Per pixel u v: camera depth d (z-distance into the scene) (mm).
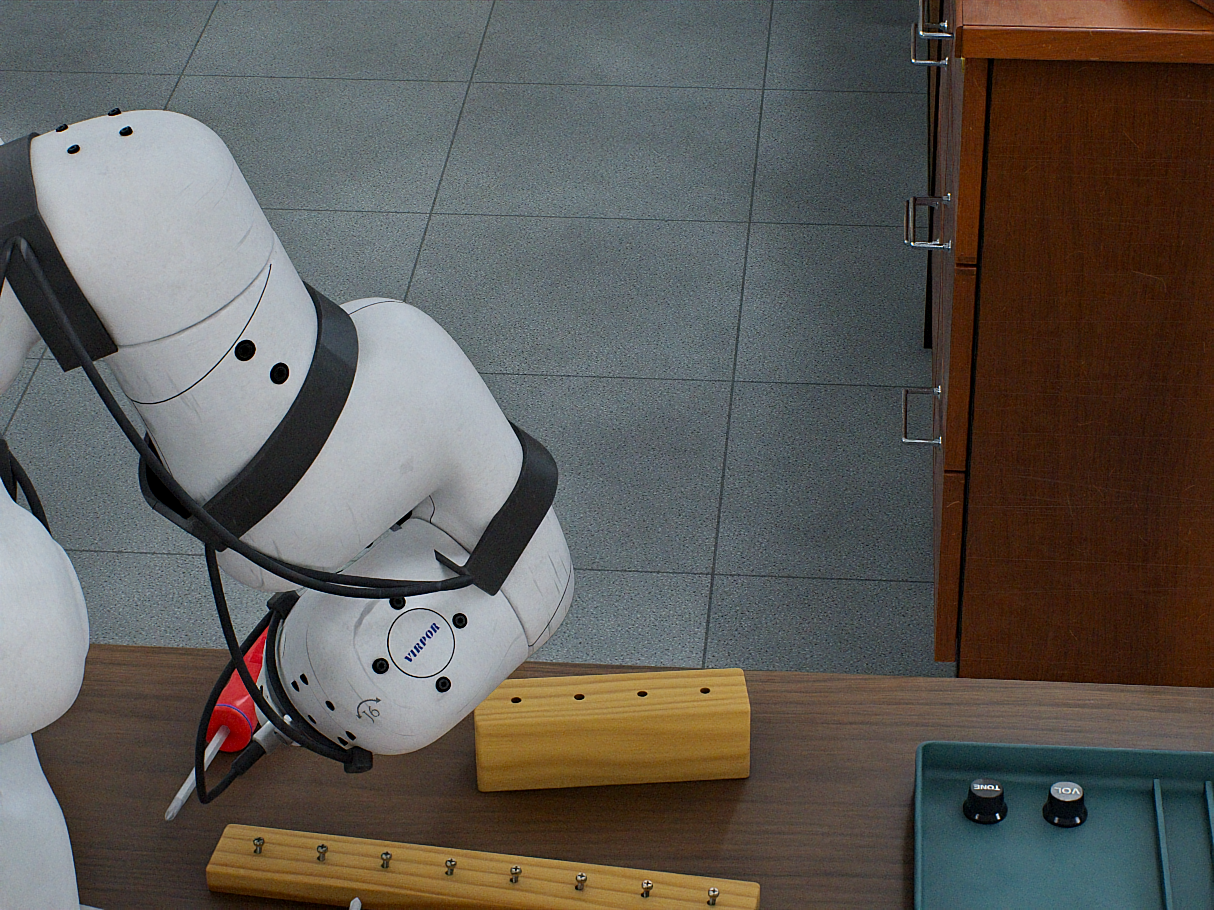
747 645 3078
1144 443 2698
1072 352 2659
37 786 1099
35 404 3505
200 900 1413
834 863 1431
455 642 1228
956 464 2728
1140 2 2520
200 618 3131
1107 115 2543
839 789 1479
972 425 2705
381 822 1461
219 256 1122
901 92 4200
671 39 4362
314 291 1182
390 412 1186
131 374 1147
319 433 1164
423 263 3788
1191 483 2715
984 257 2619
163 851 1444
